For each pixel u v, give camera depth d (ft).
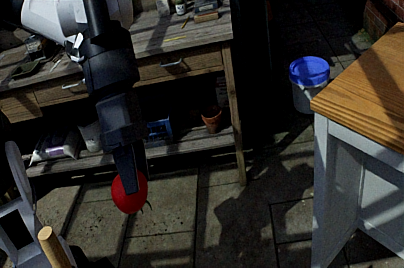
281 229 5.895
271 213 6.240
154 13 6.767
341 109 3.035
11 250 3.178
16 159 3.033
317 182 3.692
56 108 8.423
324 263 4.383
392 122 2.753
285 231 5.845
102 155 7.332
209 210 6.591
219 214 6.464
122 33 1.650
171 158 8.033
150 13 6.827
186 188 7.169
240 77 7.845
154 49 5.390
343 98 3.150
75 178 8.188
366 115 2.896
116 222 6.843
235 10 7.099
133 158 1.620
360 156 4.096
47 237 1.241
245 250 5.744
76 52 2.397
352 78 3.366
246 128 8.234
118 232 6.633
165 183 7.413
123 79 1.619
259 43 8.926
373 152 2.893
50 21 2.421
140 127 1.728
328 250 4.375
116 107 1.601
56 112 8.482
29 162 7.638
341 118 2.990
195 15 5.857
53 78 5.823
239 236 5.988
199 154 7.936
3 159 2.939
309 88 7.733
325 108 3.112
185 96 8.168
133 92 1.702
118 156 1.596
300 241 5.654
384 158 2.812
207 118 6.702
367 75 3.350
